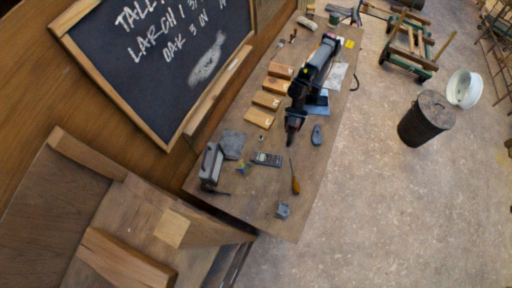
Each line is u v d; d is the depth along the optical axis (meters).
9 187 0.272
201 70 0.819
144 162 0.714
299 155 1.107
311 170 1.070
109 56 0.417
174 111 0.759
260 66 1.396
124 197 0.555
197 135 1.029
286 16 1.579
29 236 0.326
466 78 2.155
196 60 0.761
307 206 0.991
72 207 0.447
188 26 0.636
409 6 3.205
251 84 1.326
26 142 0.296
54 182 0.380
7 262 0.268
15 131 0.267
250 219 0.972
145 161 0.718
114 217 0.527
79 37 0.326
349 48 1.478
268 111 1.232
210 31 0.761
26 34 0.231
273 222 0.963
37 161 0.326
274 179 1.055
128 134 0.595
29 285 0.324
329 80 1.330
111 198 0.553
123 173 0.566
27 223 0.319
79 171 0.449
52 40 0.284
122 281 0.401
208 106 0.900
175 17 0.564
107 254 0.428
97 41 0.370
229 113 1.233
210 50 0.817
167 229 0.268
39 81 0.289
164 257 0.484
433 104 1.640
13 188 0.281
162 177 0.858
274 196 1.018
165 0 0.496
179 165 0.963
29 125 0.294
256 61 1.384
